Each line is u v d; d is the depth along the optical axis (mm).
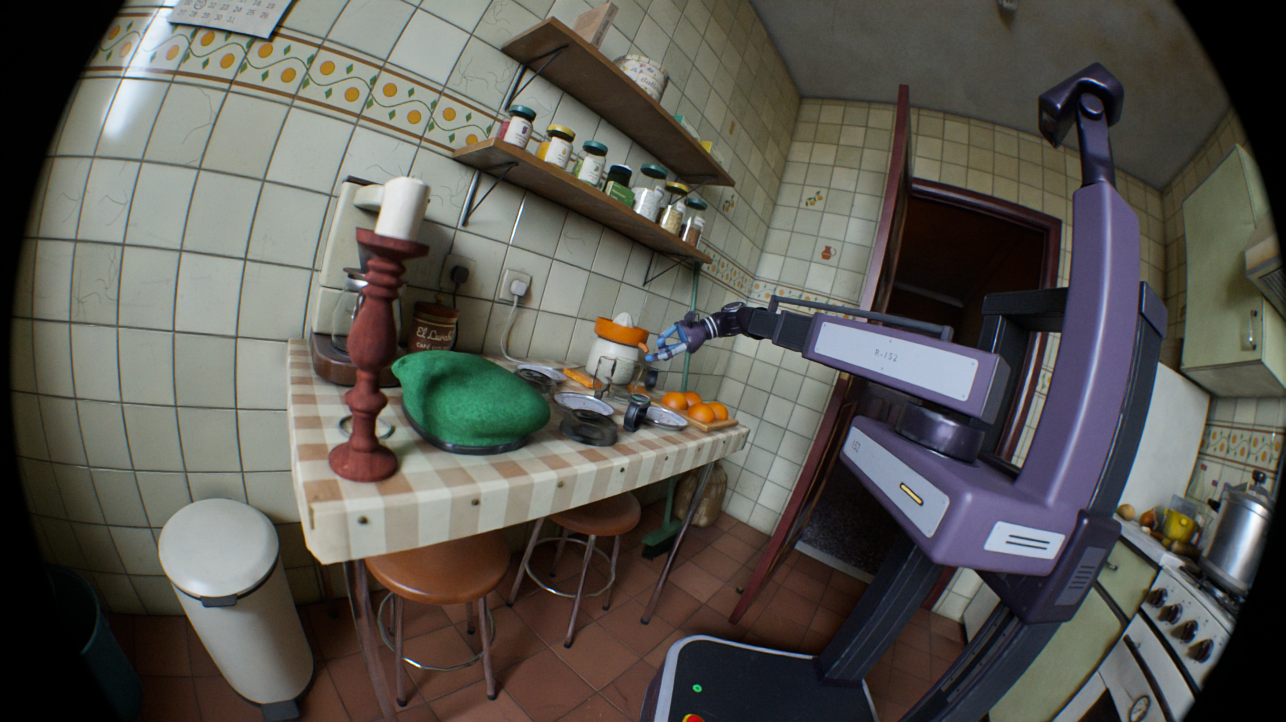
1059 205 1041
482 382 433
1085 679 254
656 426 770
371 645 323
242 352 453
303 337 559
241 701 241
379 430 386
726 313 961
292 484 585
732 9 1153
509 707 637
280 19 254
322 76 393
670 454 665
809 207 1876
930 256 3468
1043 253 1157
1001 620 311
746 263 1925
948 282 3945
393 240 255
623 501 997
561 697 718
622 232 1150
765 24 1344
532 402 469
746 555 1669
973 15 682
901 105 893
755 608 1279
